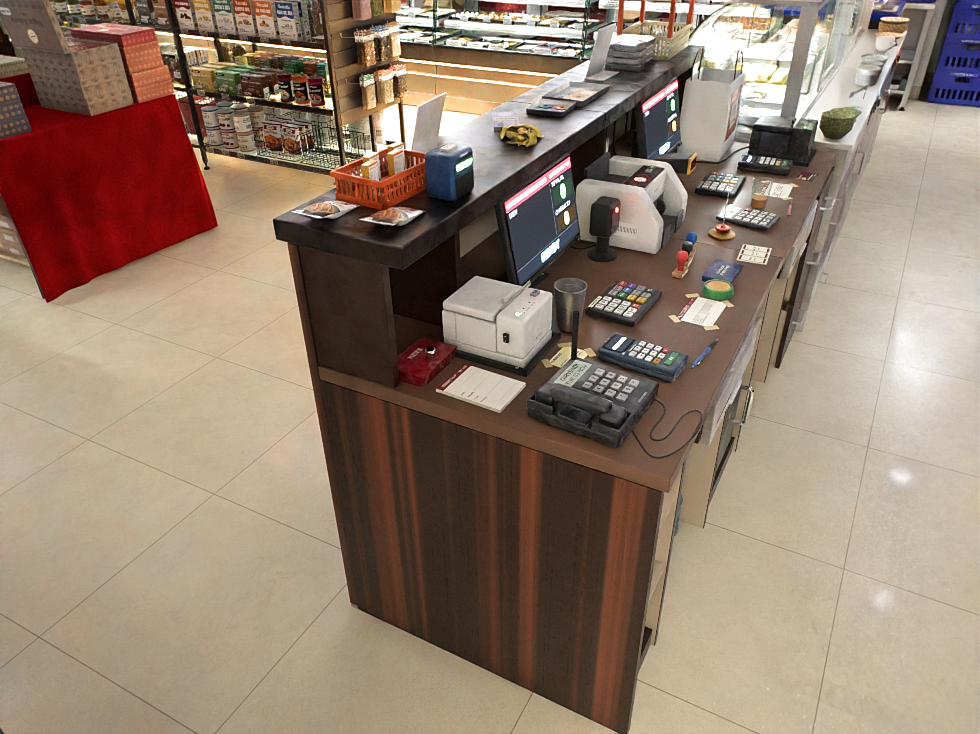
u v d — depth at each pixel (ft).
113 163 11.840
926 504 7.620
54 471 8.238
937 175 15.579
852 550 7.120
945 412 8.886
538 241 5.752
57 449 8.553
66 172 11.215
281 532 7.415
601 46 7.665
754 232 7.021
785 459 8.220
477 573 5.516
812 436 8.545
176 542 7.329
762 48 12.426
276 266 12.469
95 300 11.547
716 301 5.914
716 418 5.126
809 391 9.277
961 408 8.947
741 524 7.416
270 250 13.005
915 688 5.934
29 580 6.971
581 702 5.681
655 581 5.591
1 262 12.724
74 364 10.038
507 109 6.807
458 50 19.183
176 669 6.162
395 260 4.389
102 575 7.002
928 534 7.281
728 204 7.615
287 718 5.788
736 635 6.350
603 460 4.376
